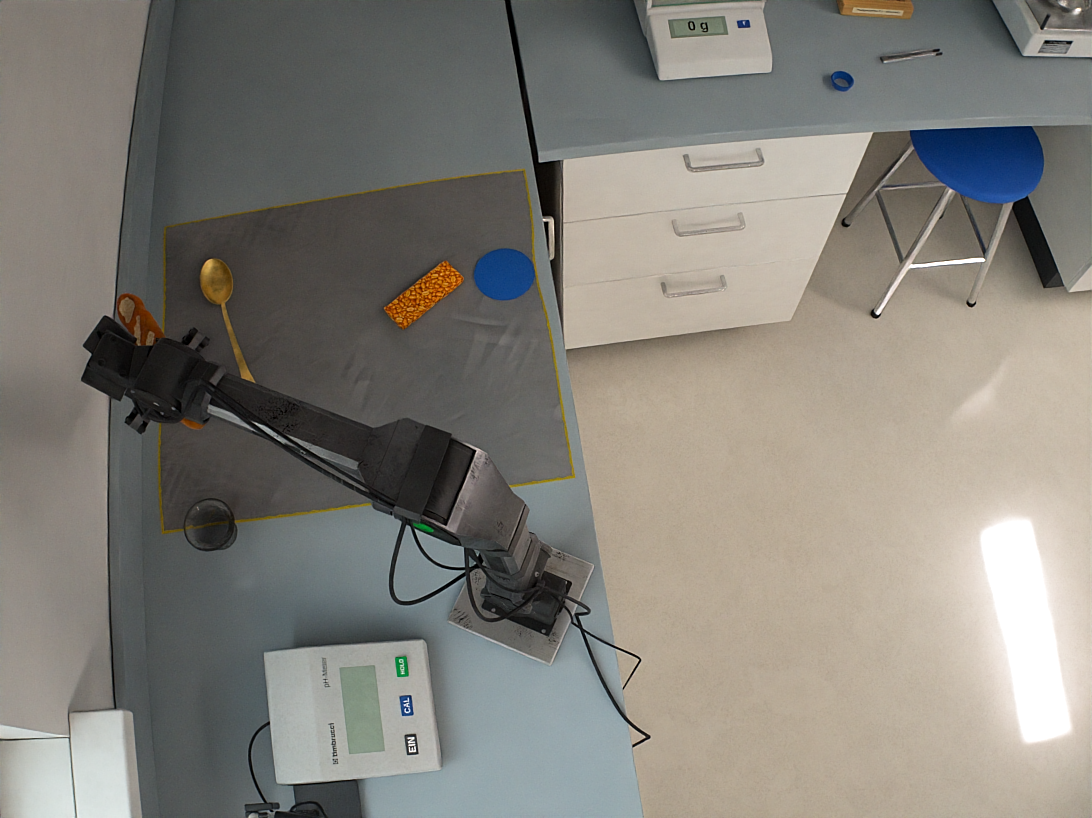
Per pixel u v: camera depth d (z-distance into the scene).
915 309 2.428
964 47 1.620
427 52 1.598
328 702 1.141
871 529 2.216
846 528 2.217
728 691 2.083
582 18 1.626
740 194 1.734
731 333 2.400
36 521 1.006
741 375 2.358
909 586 2.165
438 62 1.589
